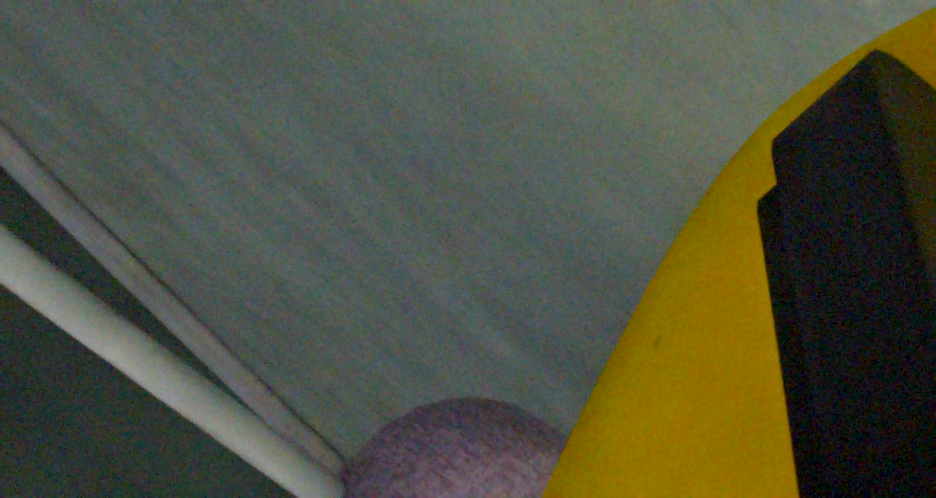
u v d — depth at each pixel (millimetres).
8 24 922
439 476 424
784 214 77
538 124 487
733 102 389
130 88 836
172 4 654
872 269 70
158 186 1009
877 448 63
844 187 75
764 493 92
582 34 416
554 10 416
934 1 299
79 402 1434
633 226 502
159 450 1486
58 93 988
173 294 1367
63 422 1432
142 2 683
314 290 934
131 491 1483
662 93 412
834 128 78
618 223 509
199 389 401
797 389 72
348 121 618
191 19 653
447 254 675
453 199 607
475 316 727
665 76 403
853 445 64
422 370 907
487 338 745
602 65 423
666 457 94
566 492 102
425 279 735
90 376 1433
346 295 883
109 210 1237
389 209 680
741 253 97
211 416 404
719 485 93
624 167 469
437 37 486
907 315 66
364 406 1154
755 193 98
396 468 427
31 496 1435
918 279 67
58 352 1412
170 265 1249
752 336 94
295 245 869
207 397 402
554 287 610
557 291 612
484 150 539
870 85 78
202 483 1517
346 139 640
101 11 745
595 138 466
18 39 938
